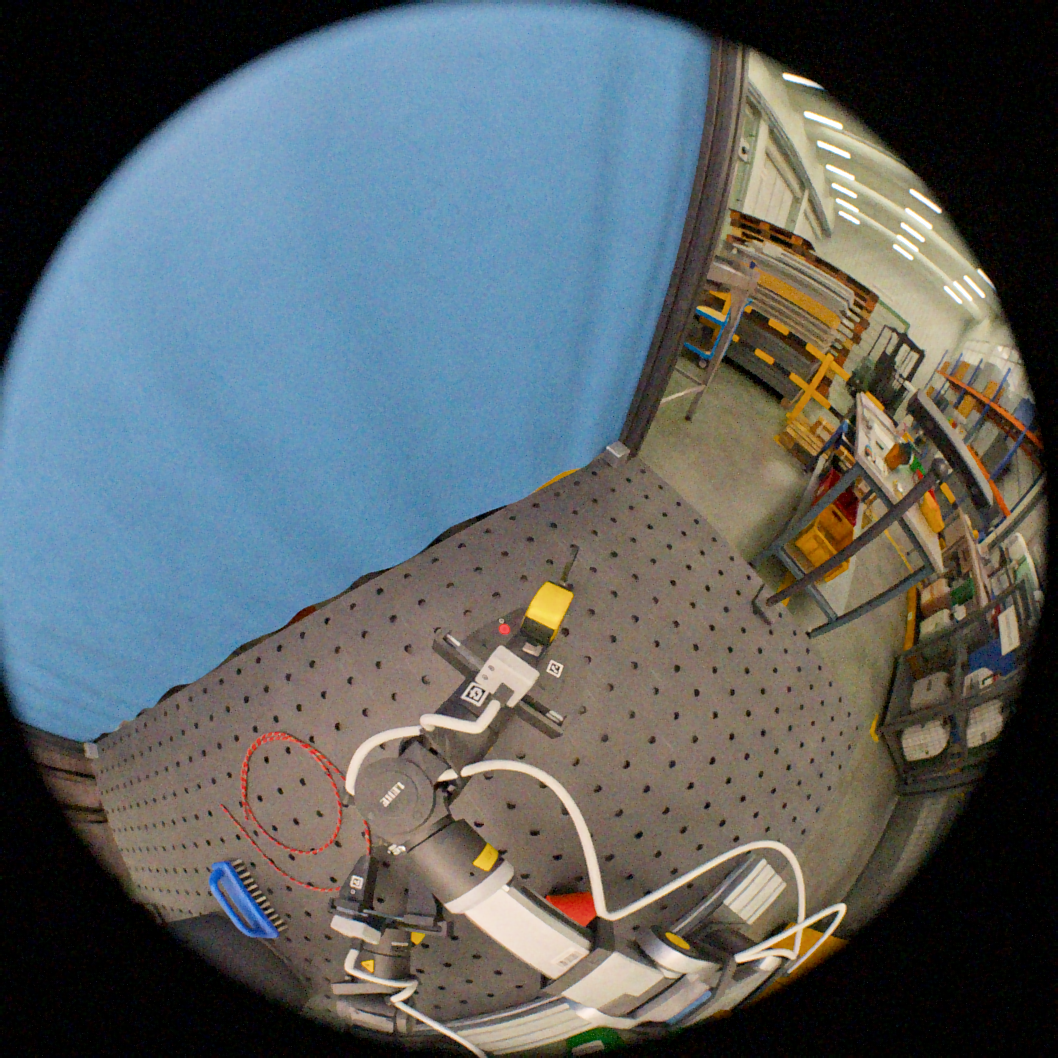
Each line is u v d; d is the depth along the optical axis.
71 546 0.083
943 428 0.088
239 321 0.131
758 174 2.339
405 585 0.452
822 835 0.451
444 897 0.094
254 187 0.063
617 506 0.554
